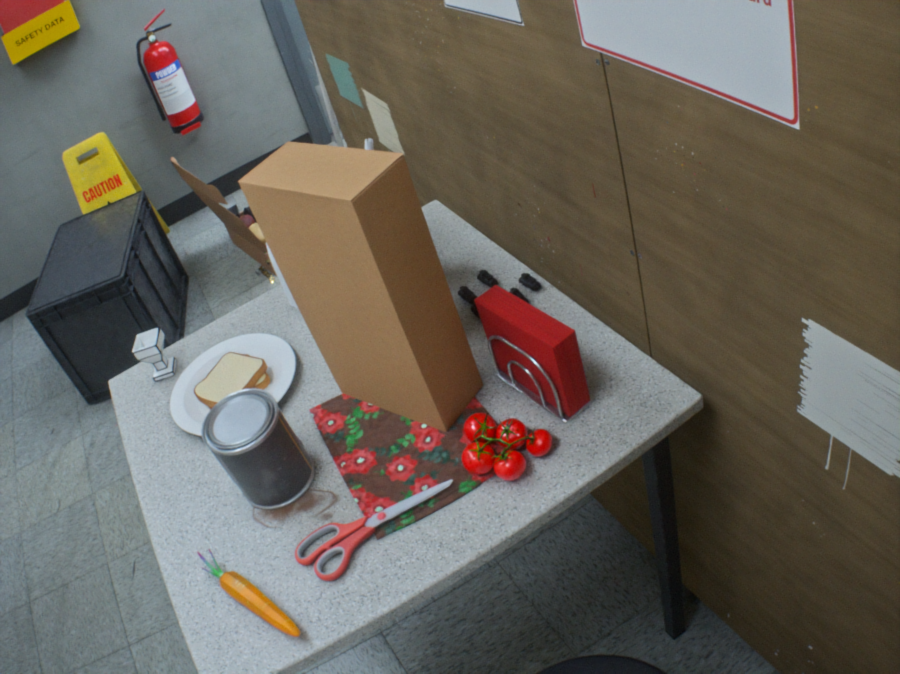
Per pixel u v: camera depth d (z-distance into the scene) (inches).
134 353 45.30
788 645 42.29
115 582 67.27
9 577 69.12
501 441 34.97
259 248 105.77
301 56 134.82
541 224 46.02
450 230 53.29
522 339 36.24
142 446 41.97
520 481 34.47
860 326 24.95
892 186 20.88
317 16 67.25
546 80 37.00
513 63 39.11
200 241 122.77
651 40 28.22
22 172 112.29
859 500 29.17
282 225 34.51
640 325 40.78
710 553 46.98
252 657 28.85
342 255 33.11
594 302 44.68
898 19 17.86
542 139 40.49
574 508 65.25
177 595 32.34
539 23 34.87
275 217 34.45
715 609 51.15
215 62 124.02
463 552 31.83
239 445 33.69
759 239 28.21
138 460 41.01
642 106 31.00
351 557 32.79
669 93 28.95
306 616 30.39
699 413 39.35
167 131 124.03
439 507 34.06
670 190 32.17
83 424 90.07
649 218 34.80
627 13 28.66
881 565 29.36
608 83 32.38
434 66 48.68
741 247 29.50
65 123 113.68
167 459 40.65
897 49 18.39
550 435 35.26
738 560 43.44
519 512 33.00
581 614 56.06
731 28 24.04
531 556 62.07
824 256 25.21
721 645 50.23
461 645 56.00
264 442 34.14
